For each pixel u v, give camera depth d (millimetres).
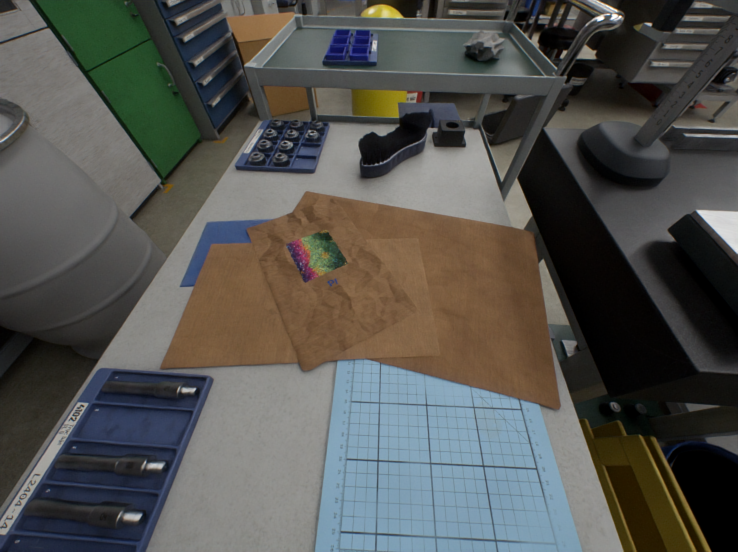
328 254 404
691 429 661
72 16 1148
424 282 374
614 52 2258
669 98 320
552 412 284
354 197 492
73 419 268
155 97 1574
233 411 282
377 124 1173
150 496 239
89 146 1241
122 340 327
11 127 626
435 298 361
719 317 242
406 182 520
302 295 362
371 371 305
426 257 406
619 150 353
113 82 1332
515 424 275
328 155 574
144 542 219
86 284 804
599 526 232
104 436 266
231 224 447
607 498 432
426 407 283
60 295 769
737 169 381
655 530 420
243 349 319
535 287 376
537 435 269
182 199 1624
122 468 238
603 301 307
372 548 221
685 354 223
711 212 266
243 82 2296
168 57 1627
